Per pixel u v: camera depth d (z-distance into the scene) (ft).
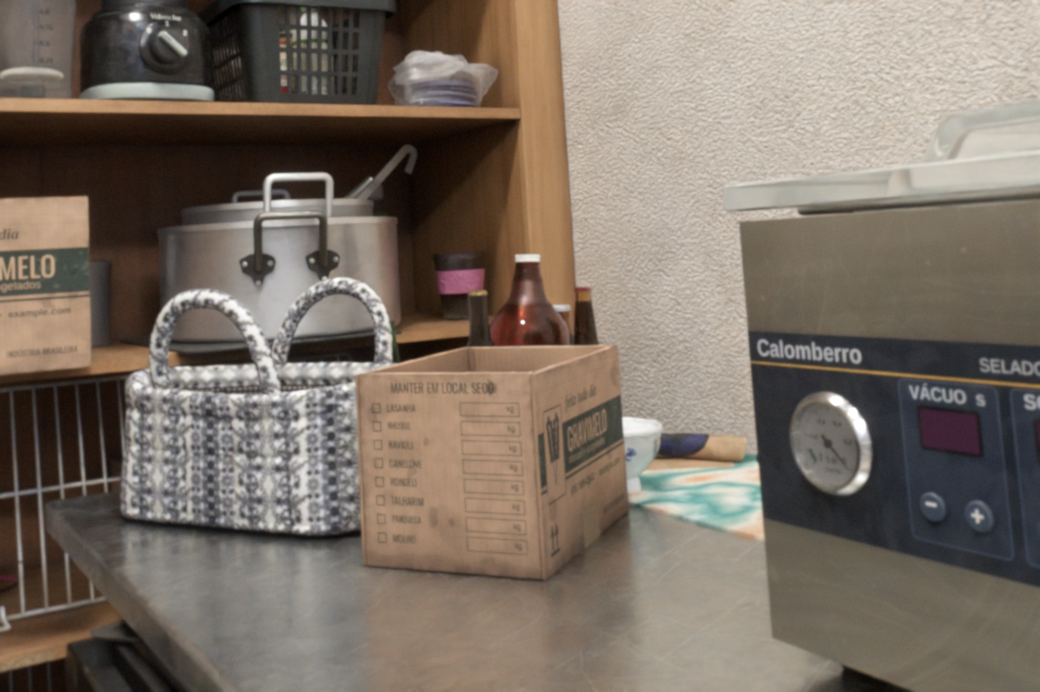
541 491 3.237
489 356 4.227
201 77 5.727
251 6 5.856
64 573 6.056
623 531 3.705
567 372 3.529
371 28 6.187
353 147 7.571
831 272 2.338
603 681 2.454
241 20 5.894
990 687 2.015
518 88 6.525
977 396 2.034
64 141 6.380
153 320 6.753
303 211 5.508
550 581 3.202
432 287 7.450
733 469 4.532
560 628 2.807
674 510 3.908
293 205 5.729
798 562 2.415
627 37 6.144
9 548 6.204
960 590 2.069
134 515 4.198
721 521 3.723
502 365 4.203
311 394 3.888
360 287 4.687
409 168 6.805
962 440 2.059
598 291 6.369
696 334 5.647
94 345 6.005
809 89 5.000
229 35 6.091
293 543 3.787
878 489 2.225
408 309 7.641
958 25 4.340
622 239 6.177
